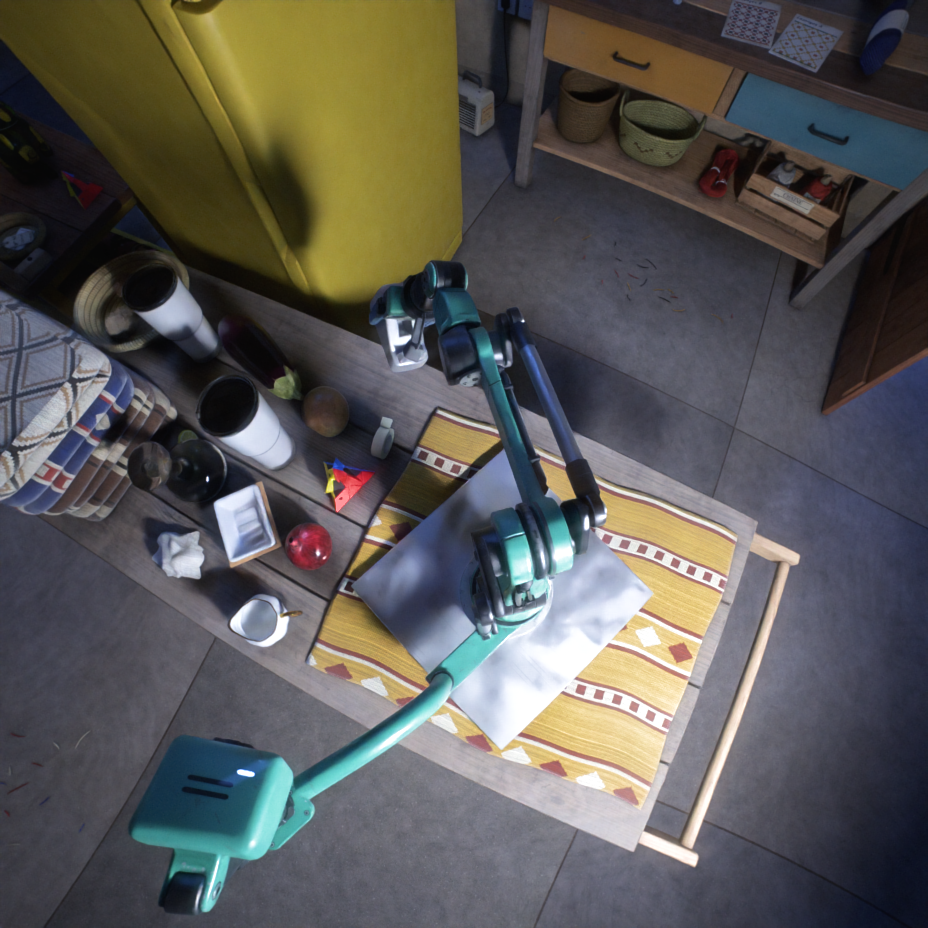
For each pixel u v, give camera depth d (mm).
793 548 1556
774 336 1804
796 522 1583
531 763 702
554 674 732
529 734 717
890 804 1326
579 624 755
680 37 1185
